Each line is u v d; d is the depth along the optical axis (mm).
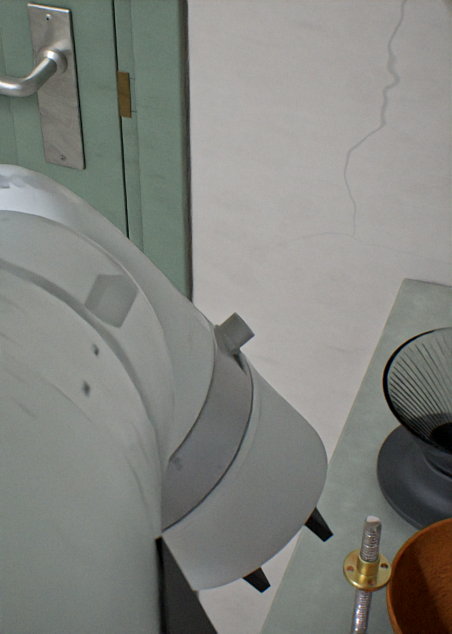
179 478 325
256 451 351
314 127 898
